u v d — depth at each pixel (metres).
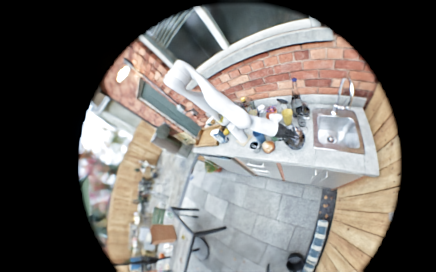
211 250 1.542
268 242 1.202
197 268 1.491
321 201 1.070
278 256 1.050
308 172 0.758
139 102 1.299
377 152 0.337
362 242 0.292
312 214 1.073
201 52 1.144
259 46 0.402
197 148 1.243
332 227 0.814
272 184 1.513
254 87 0.777
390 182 0.208
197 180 2.417
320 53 0.309
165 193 3.160
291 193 1.323
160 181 3.779
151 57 0.494
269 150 0.693
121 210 3.131
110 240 2.187
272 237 1.208
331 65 0.337
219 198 1.898
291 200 1.287
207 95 0.306
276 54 0.441
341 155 0.460
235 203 1.698
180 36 0.740
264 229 1.309
